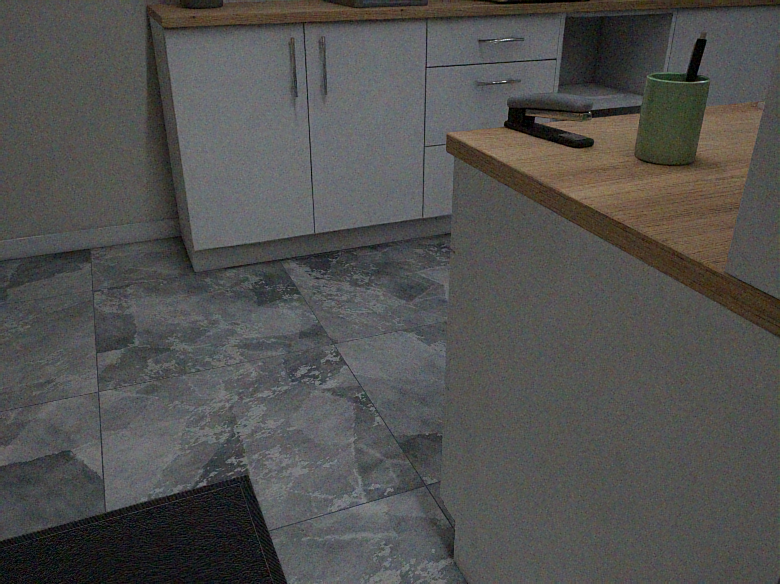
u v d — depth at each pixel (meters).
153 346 1.884
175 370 1.778
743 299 0.541
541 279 0.809
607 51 2.877
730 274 0.549
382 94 2.230
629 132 0.969
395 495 1.376
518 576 0.999
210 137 2.081
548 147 0.897
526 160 0.842
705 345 0.589
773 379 0.530
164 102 2.270
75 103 2.286
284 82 2.096
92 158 2.376
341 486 1.399
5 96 2.202
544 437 0.864
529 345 0.860
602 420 0.745
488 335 0.958
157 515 1.316
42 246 2.423
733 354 0.562
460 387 1.076
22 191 2.336
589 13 2.391
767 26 2.712
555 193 0.750
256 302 2.116
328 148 2.237
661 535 0.686
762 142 0.502
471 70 2.313
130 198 2.480
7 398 1.668
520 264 0.847
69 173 2.368
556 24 2.361
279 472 1.435
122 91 2.325
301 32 2.054
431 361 1.818
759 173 0.508
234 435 1.543
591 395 0.756
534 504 0.918
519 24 2.309
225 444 1.516
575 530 0.834
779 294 0.510
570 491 0.829
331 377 1.750
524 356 0.876
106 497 1.370
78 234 2.452
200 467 1.449
